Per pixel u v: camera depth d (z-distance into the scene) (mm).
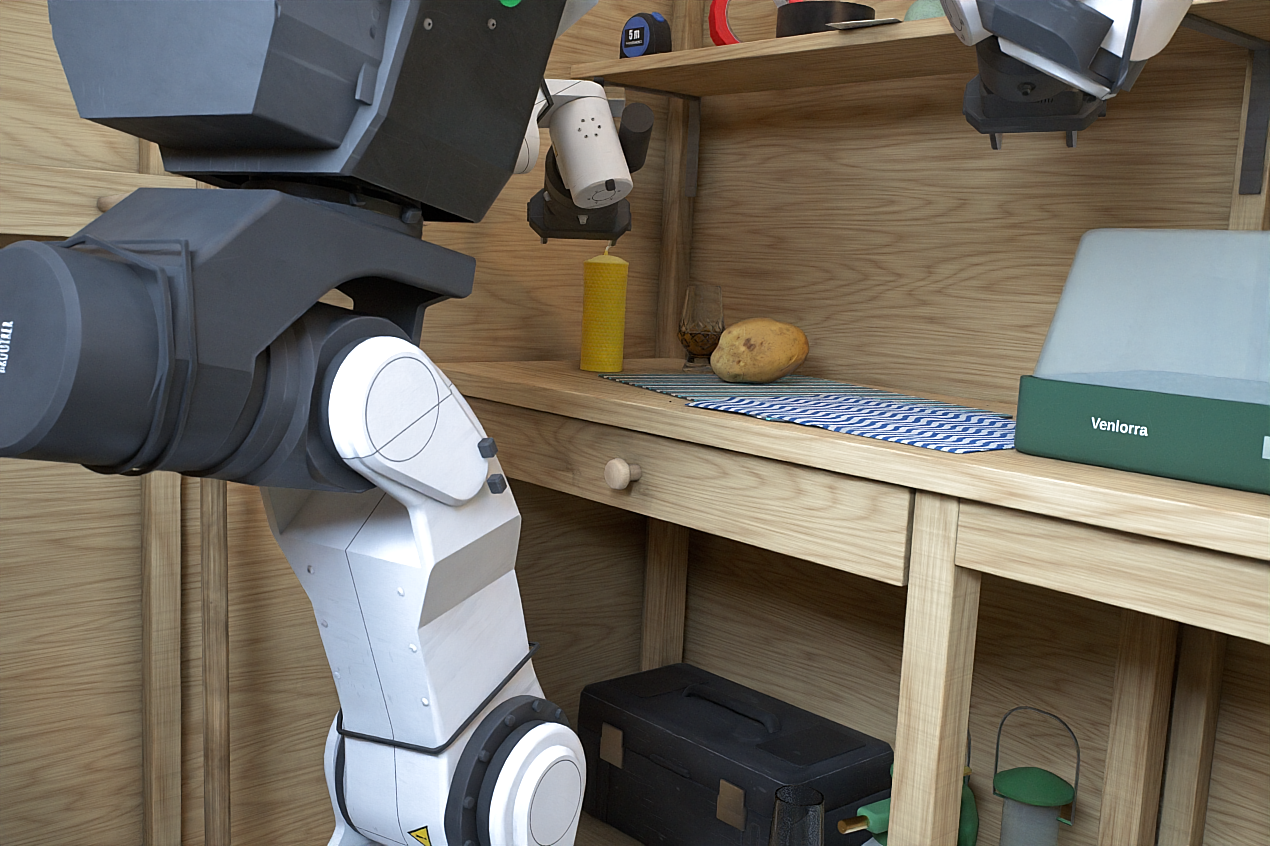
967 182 1528
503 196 1703
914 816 1067
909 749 1067
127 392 642
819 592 1744
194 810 1531
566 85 1292
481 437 838
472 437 829
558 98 1289
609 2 1775
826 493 1118
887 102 1611
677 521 1268
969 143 1523
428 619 864
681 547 1867
